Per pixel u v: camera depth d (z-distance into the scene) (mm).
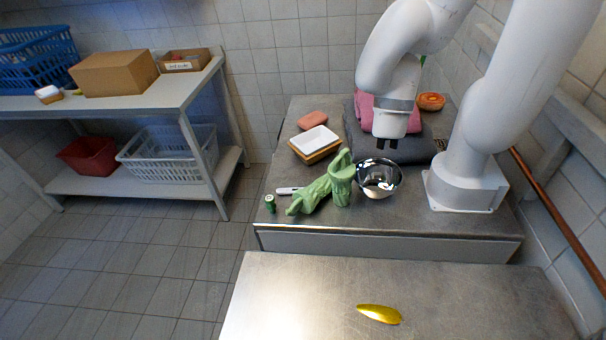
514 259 687
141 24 1632
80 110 1315
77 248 1804
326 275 534
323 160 781
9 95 1506
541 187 561
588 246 477
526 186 602
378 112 536
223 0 1495
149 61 1437
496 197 585
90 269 1679
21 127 1863
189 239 1783
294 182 727
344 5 1444
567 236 482
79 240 1851
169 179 1810
